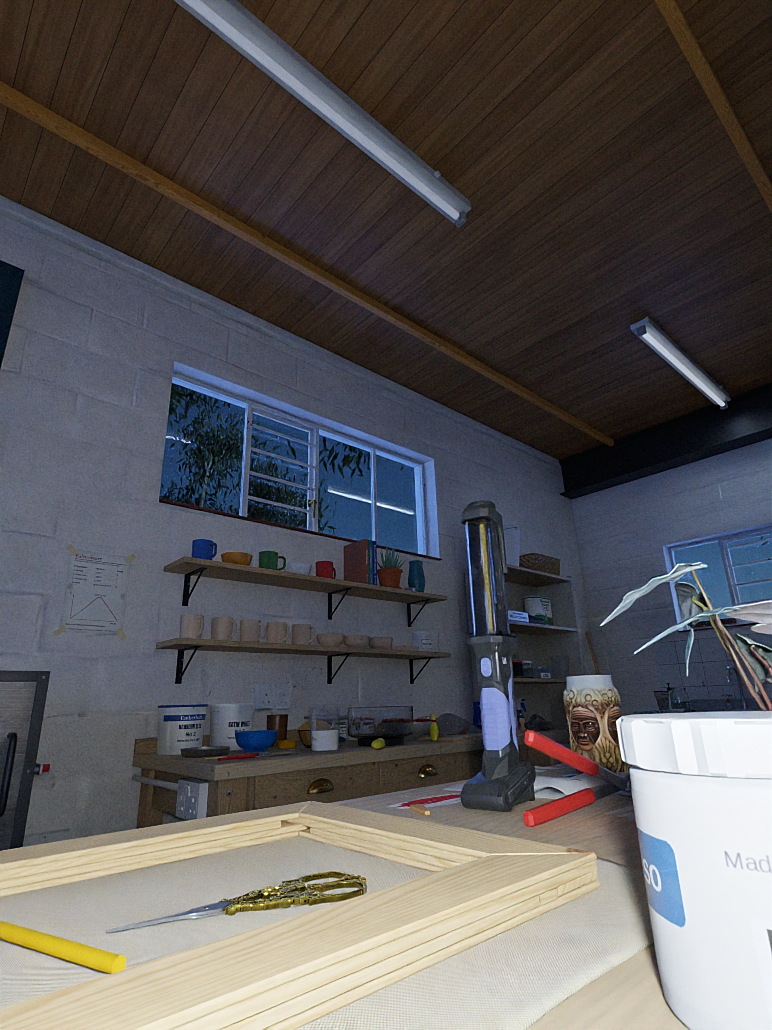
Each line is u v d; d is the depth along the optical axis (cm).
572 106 186.6
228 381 266.9
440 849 36.6
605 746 75.5
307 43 166.7
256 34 160.7
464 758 219.5
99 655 199.1
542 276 261.4
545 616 369.8
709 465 392.8
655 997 20.9
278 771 162.7
